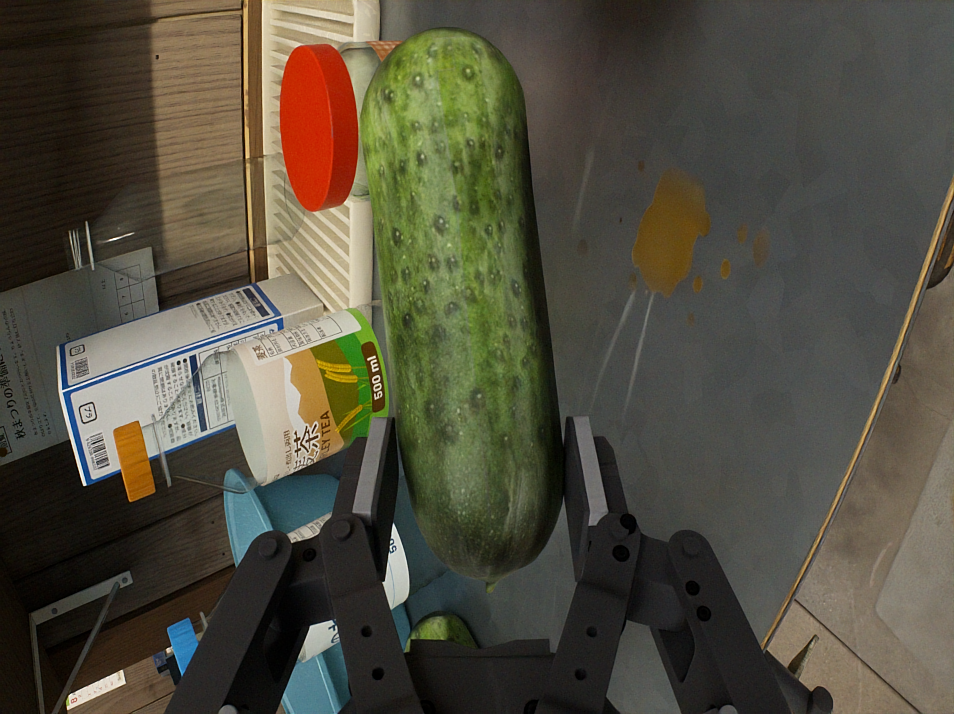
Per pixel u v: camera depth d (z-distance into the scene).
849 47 0.146
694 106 0.200
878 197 0.149
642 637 0.276
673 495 0.246
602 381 0.269
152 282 0.520
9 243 0.411
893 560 0.802
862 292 0.160
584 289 0.267
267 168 0.530
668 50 0.203
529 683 0.107
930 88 0.129
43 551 0.528
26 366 0.453
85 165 0.438
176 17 0.450
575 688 0.099
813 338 0.179
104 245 0.477
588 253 0.260
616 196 0.241
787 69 0.166
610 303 0.256
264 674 0.119
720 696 0.103
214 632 0.114
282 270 0.569
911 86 0.133
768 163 0.181
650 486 0.256
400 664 0.105
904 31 0.131
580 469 0.154
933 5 0.123
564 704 0.096
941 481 0.718
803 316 0.181
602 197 0.247
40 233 0.429
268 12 0.471
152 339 0.417
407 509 0.467
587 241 0.259
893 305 0.152
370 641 0.108
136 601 0.641
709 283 0.212
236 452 0.670
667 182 0.218
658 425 0.246
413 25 0.331
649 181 0.225
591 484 0.149
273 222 0.555
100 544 0.585
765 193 0.184
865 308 0.160
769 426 0.200
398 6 0.339
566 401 0.292
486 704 0.104
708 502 0.230
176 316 0.449
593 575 0.125
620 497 0.151
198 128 0.501
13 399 0.453
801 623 0.981
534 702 0.103
